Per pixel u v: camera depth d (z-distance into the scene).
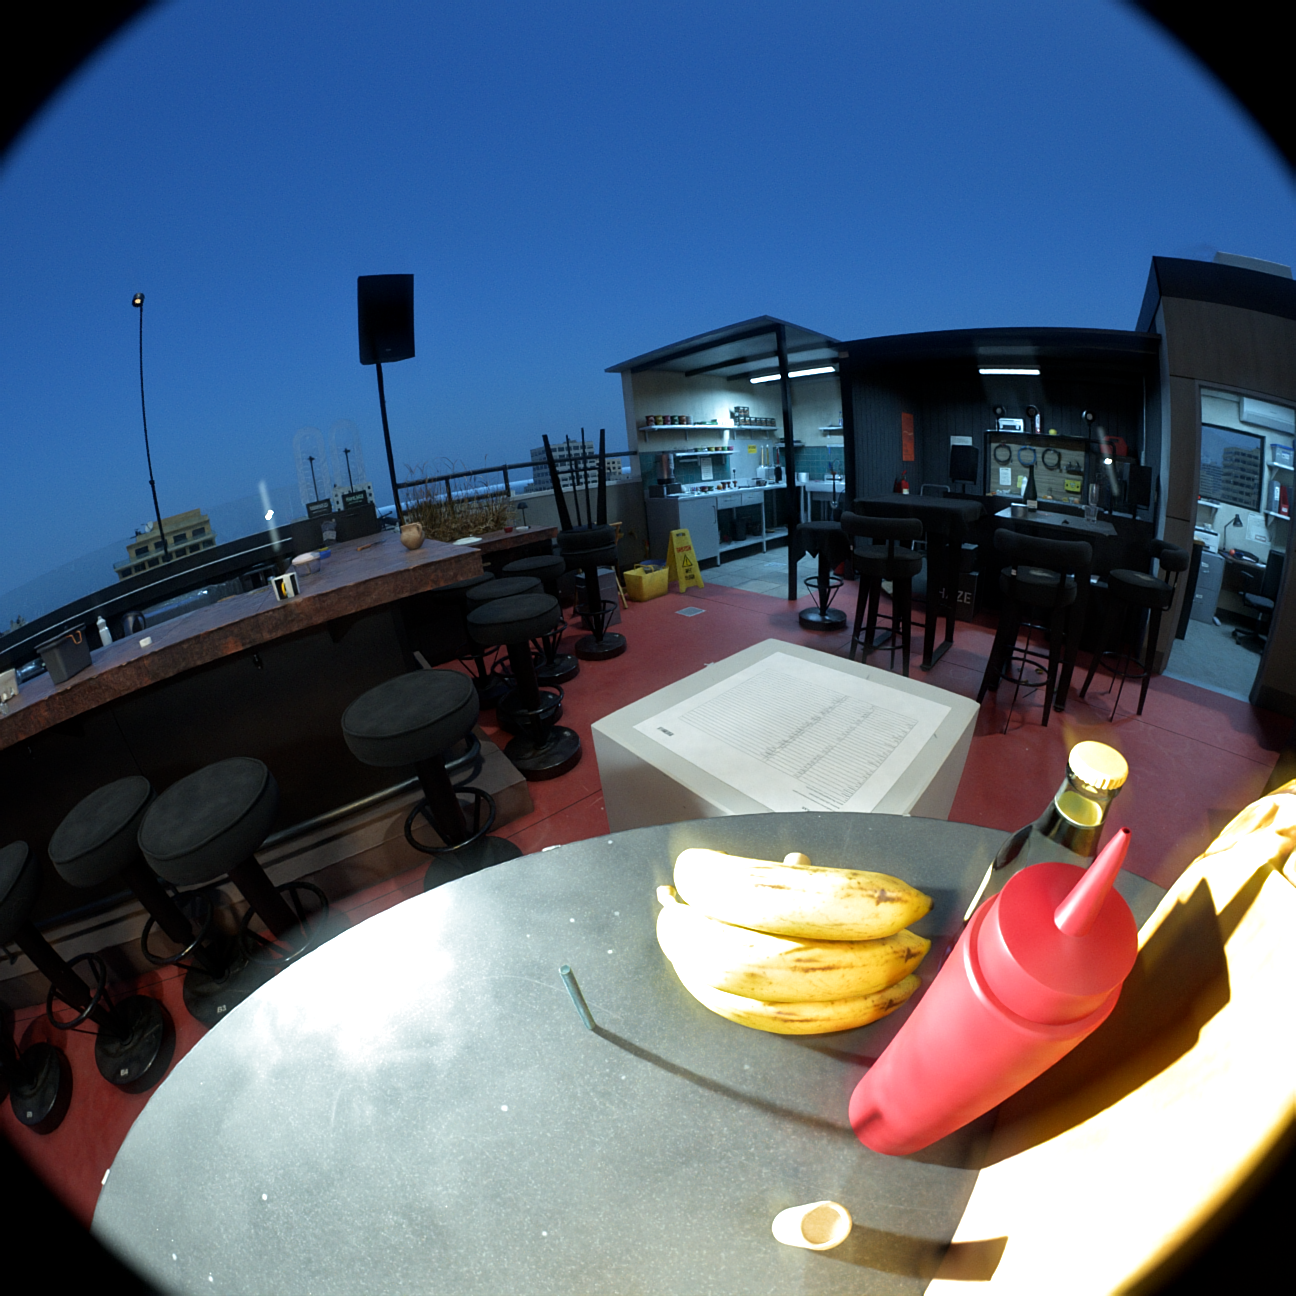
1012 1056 0.066
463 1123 0.152
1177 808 1.081
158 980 0.823
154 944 0.867
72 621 1.743
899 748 0.650
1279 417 1.286
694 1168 0.131
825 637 3.280
